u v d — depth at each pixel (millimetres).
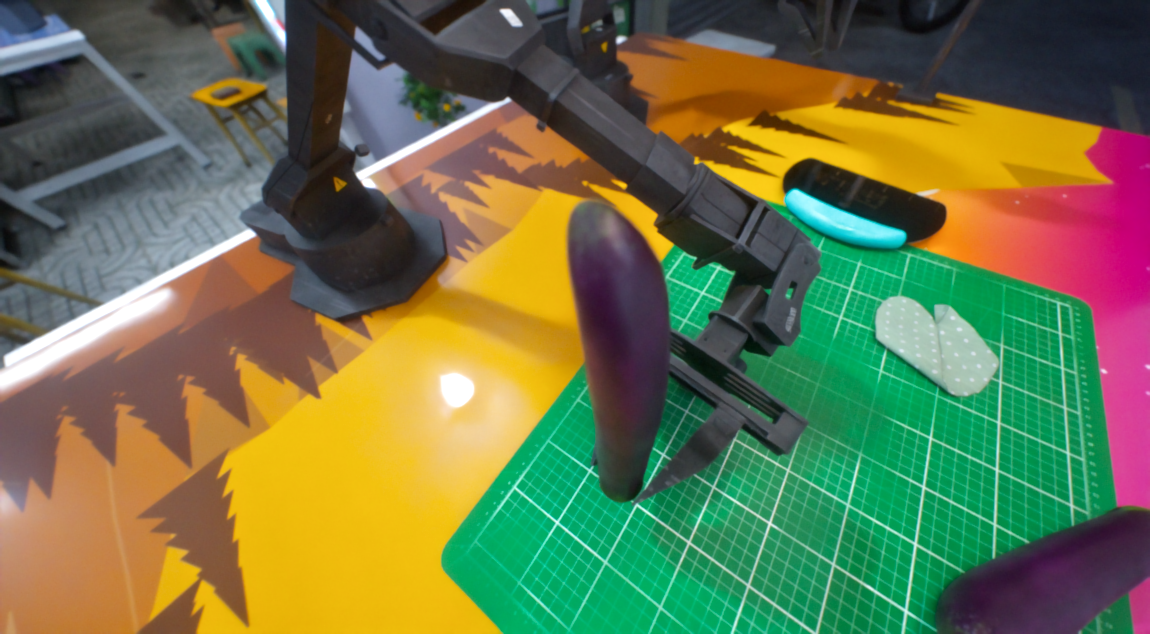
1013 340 381
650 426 186
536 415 362
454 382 389
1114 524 254
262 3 1222
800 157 603
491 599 275
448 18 211
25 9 1757
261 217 494
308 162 344
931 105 682
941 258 453
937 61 648
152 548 310
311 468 343
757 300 263
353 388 391
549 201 569
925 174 559
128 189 2237
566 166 625
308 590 287
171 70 3471
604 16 608
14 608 290
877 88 733
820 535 288
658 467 325
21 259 1886
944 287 426
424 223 538
